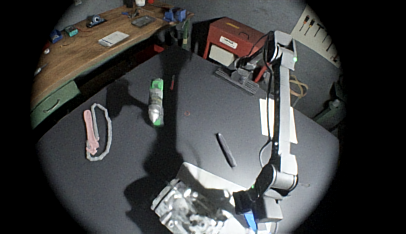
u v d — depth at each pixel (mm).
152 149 656
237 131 773
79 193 502
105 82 1696
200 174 618
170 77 948
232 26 1529
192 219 394
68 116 686
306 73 1598
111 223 465
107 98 785
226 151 675
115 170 580
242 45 1419
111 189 535
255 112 870
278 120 373
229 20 1628
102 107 727
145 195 543
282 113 373
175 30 2213
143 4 1555
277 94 409
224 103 878
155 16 1416
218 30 1461
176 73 978
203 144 704
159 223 493
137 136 682
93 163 580
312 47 1364
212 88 940
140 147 654
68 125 658
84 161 578
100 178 551
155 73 951
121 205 508
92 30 1139
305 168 691
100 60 966
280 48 431
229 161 657
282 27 1450
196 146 693
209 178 612
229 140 735
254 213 332
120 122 712
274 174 307
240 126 795
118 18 1313
